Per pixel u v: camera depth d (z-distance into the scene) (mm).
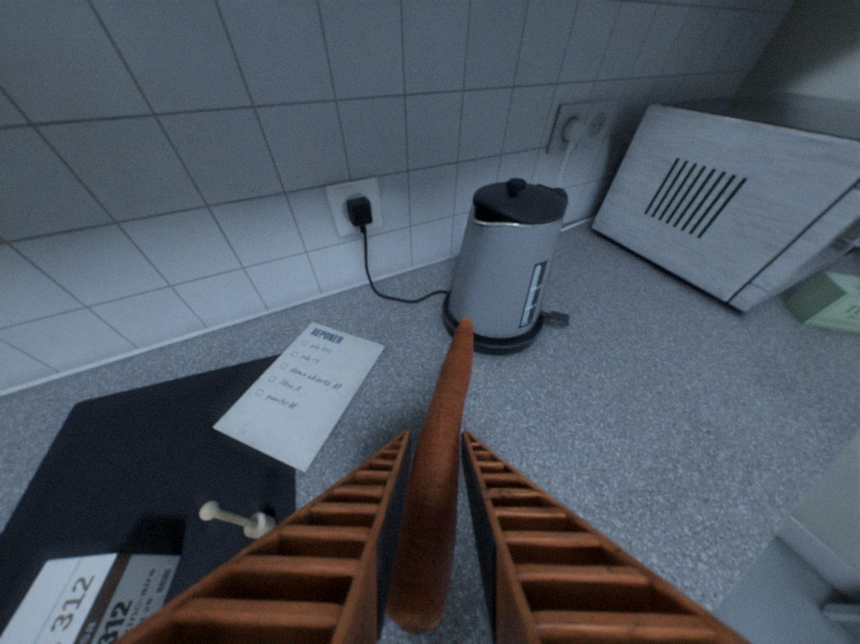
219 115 320
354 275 554
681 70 604
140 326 428
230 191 372
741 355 455
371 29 333
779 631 854
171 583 262
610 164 697
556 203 335
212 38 282
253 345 464
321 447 351
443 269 614
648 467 337
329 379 415
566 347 464
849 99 620
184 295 429
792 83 678
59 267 340
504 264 352
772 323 505
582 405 393
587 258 647
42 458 340
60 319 375
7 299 337
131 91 280
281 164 379
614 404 394
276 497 311
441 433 147
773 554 982
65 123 273
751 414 384
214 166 347
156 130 305
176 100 298
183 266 403
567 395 403
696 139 488
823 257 491
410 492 130
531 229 320
